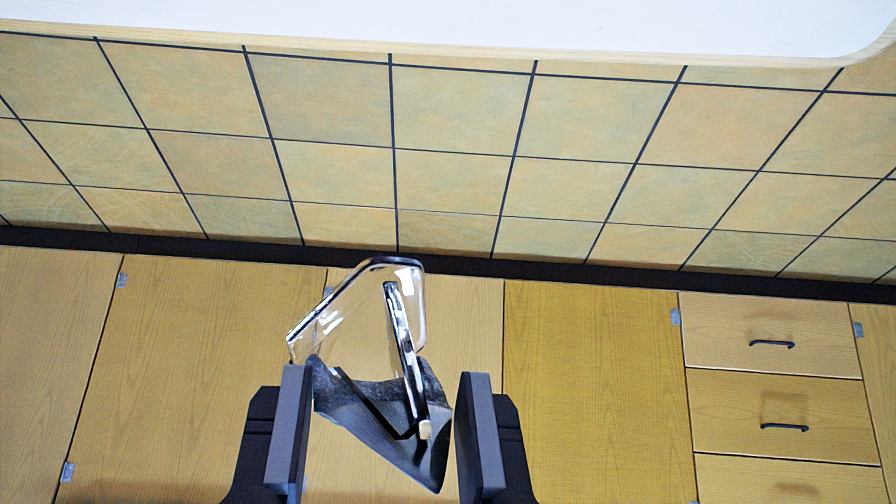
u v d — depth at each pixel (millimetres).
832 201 1964
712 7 407
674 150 1790
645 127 1713
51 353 2109
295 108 1720
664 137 1745
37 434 2012
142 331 2147
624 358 2170
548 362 2154
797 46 431
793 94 1585
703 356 2183
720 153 1793
